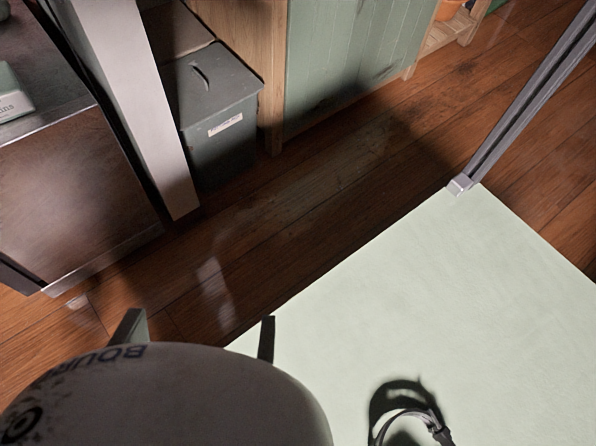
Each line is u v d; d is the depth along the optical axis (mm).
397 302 373
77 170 921
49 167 865
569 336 367
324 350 347
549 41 2071
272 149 1536
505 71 1932
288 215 1460
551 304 382
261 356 99
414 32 1552
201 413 67
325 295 372
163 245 1370
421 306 373
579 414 335
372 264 391
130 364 75
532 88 323
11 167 807
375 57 1502
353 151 1628
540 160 1667
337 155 1612
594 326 374
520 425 328
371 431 319
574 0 2274
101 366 76
